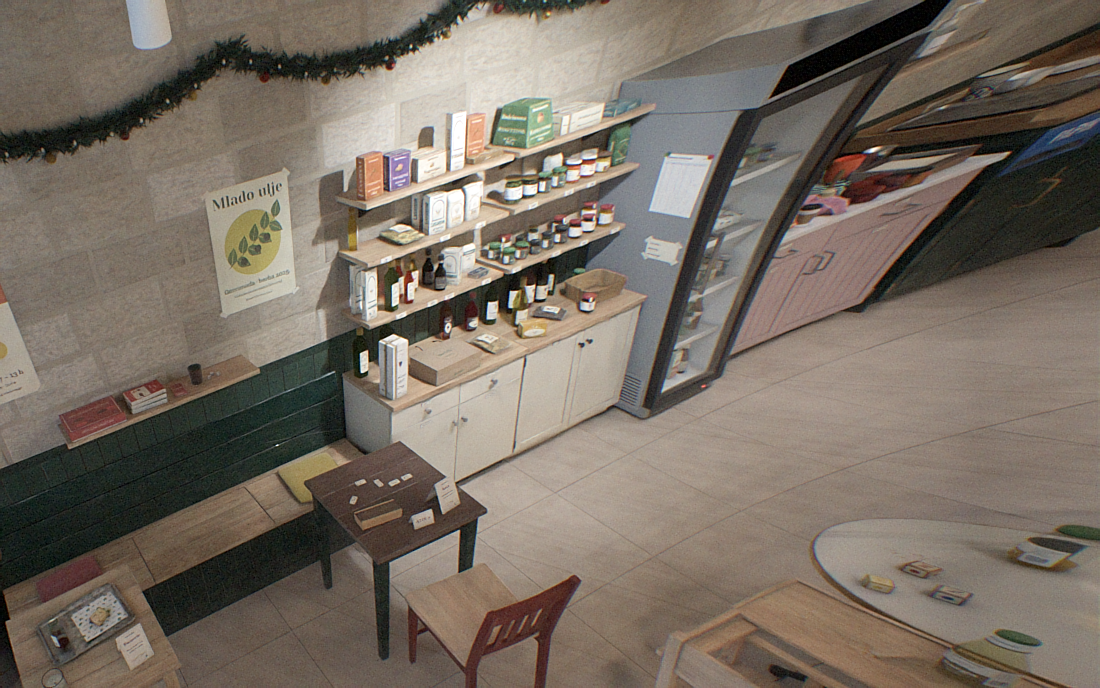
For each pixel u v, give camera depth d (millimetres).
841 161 4327
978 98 4465
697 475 3672
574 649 2944
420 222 3232
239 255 3006
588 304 3649
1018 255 4911
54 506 3202
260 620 3380
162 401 3006
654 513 3501
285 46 2652
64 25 2293
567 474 3856
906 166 4175
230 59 2506
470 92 3128
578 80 3367
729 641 2112
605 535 3438
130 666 2393
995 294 4618
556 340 3567
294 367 3468
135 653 2398
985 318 4441
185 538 3338
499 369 3507
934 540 2356
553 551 3414
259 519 3357
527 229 3719
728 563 3184
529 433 3921
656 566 3228
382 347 3209
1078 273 4664
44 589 3168
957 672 1988
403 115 3032
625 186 3643
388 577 2746
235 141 2752
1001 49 4516
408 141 3110
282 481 3572
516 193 3274
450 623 2655
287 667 3129
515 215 3627
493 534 3580
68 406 3009
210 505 3514
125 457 3268
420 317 3686
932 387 4007
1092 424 3703
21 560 3240
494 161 3065
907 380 4077
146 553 3300
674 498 3563
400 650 3097
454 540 3595
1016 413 3795
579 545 3415
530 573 3326
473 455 3777
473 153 3170
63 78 2369
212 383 3085
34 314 2733
